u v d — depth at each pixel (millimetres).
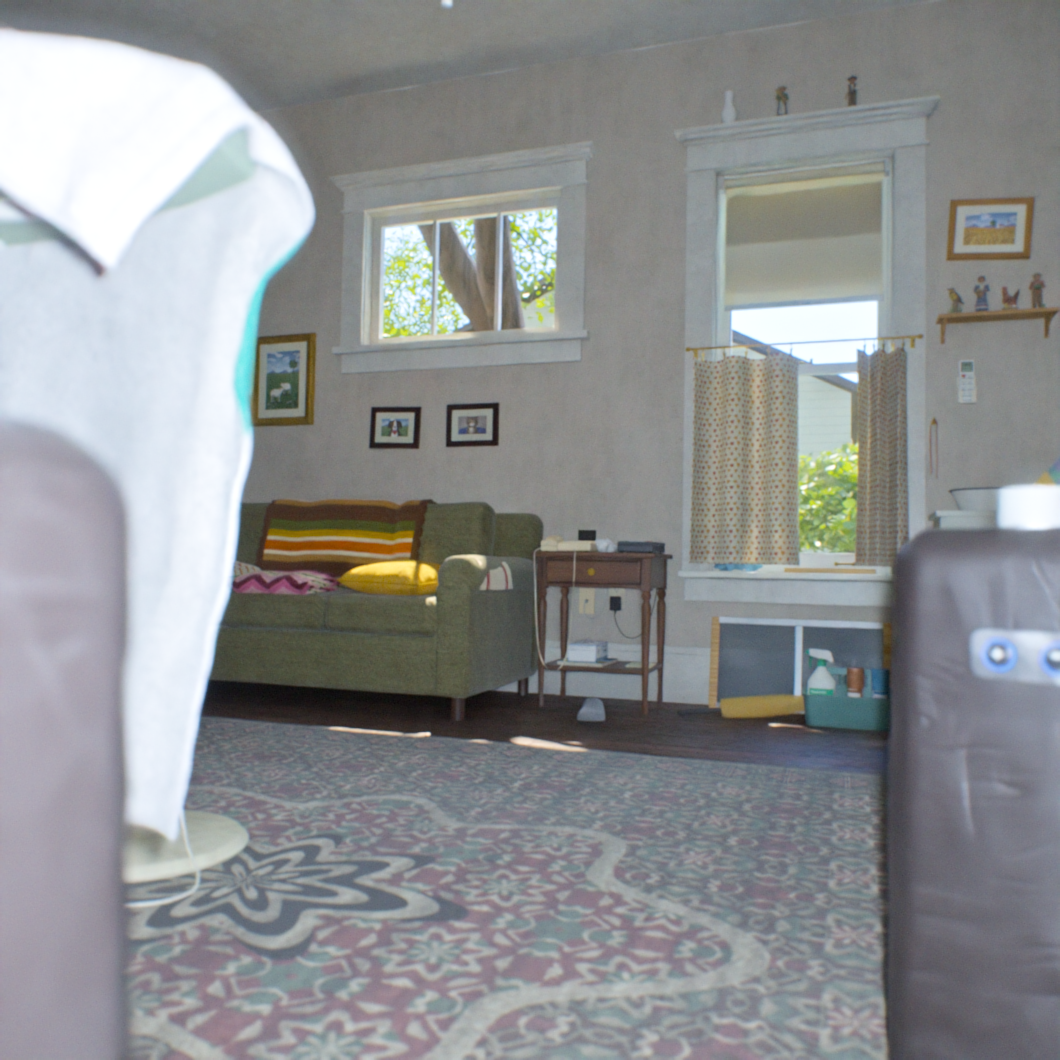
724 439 3800
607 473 4065
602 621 4044
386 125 4500
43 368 858
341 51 4170
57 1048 319
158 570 750
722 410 3842
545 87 4237
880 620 3674
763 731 3249
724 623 3842
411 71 4331
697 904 1546
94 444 840
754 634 3811
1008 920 830
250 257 734
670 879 1668
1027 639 823
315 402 4565
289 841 1849
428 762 2611
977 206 3608
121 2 3821
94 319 833
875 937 1418
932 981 878
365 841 1860
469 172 4299
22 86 553
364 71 4338
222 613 3667
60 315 852
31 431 331
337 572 4046
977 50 3643
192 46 4147
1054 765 807
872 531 3614
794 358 3765
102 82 568
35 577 311
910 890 899
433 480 4338
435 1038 1092
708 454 3878
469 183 4317
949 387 3627
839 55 3815
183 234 766
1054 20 3556
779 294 3905
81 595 331
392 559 3998
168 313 770
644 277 4047
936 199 3670
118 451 806
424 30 3993
